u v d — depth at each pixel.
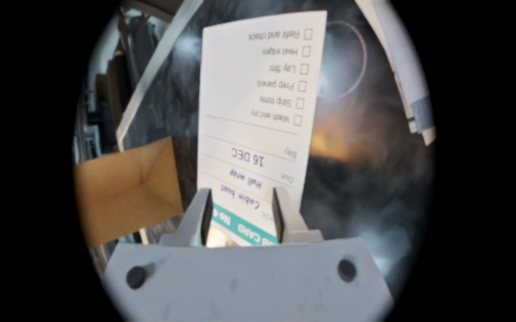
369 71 0.115
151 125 0.288
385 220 0.121
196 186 0.238
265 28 0.153
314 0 0.128
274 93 0.157
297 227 0.087
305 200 0.155
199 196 0.105
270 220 0.177
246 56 0.168
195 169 0.235
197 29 0.201
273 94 0.158
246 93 0.173
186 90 0.225
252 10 0.159
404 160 0.110
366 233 0.130
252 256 0.053
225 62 0.182
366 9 0.103
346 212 0.137
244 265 0.050
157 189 0.242
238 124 0.184
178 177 0.260
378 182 0.121
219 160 0.206
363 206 0.129
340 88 0.128
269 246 0.056
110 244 3.245
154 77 0.269
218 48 0.185
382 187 0.120
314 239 0.076
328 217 0.146
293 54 0.143
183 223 0.086
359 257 0.052
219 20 0.181
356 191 0.131
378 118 0.116
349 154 0.131
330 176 0.141
